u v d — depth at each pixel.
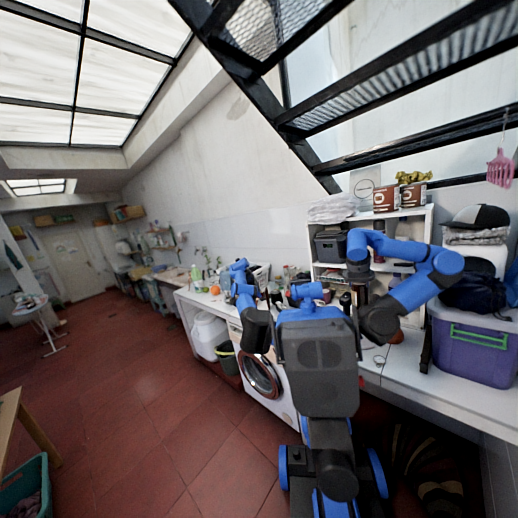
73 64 1.497
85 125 2.333
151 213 3.743
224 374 1.994
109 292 6.034
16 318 4.675
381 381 0.803
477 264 0.894
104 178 3.445
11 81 1.522
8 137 2.226
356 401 0.561
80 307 5.184
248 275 1.218
